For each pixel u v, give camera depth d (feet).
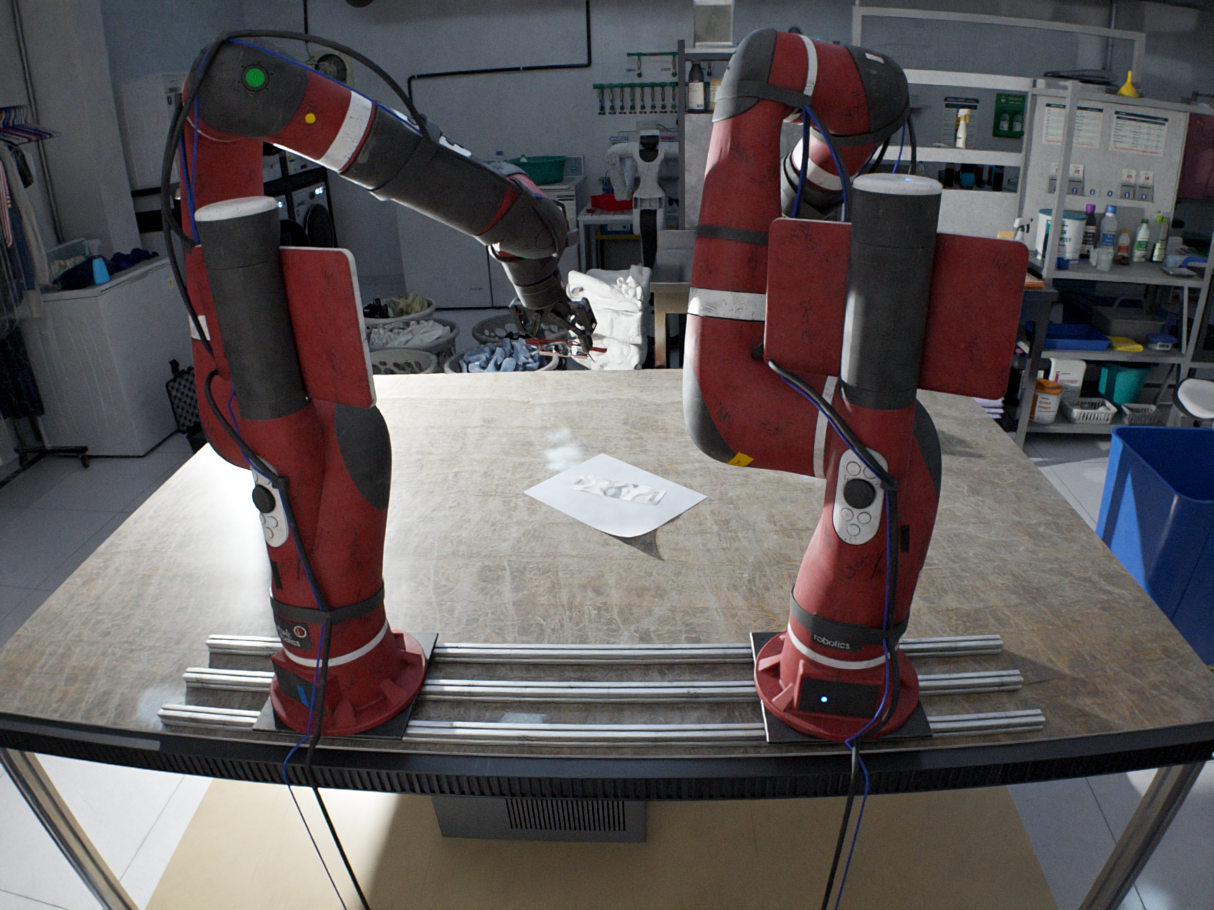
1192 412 9.347
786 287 2.554
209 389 2.565
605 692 3.136
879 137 2.938
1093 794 5.825
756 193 2.722
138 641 3.499
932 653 3.325
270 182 17.558
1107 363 11.654
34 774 3.388
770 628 3.572
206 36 17.293
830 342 2.570
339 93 2.430
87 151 12.390
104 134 12.619
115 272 11.702
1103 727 2.875
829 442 2.726
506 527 4.431
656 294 10.199
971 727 2.878
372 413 2.854
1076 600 3.636
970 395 2.451
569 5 18.483
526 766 2.879
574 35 18.837
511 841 4.939
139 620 3.649
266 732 2.985
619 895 4.563
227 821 4.985
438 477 5.000
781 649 3.262
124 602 3.784
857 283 2.301
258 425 2.485
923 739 2.911
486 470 5.072
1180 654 3.214
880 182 2.127
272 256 2.305
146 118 13.329
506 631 3.599
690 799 2.878
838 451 2.567
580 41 18.900
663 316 10.334
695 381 2.947
